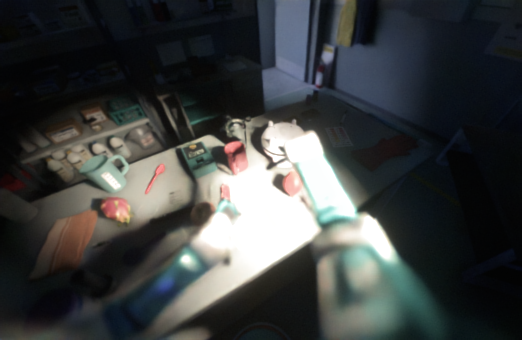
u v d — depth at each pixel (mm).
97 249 596
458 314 1081
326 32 2806
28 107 1413
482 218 1307
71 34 1310
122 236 622
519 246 906
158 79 1872
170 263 280
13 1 1334
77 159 1876
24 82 1611
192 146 824
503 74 1515
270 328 1014
